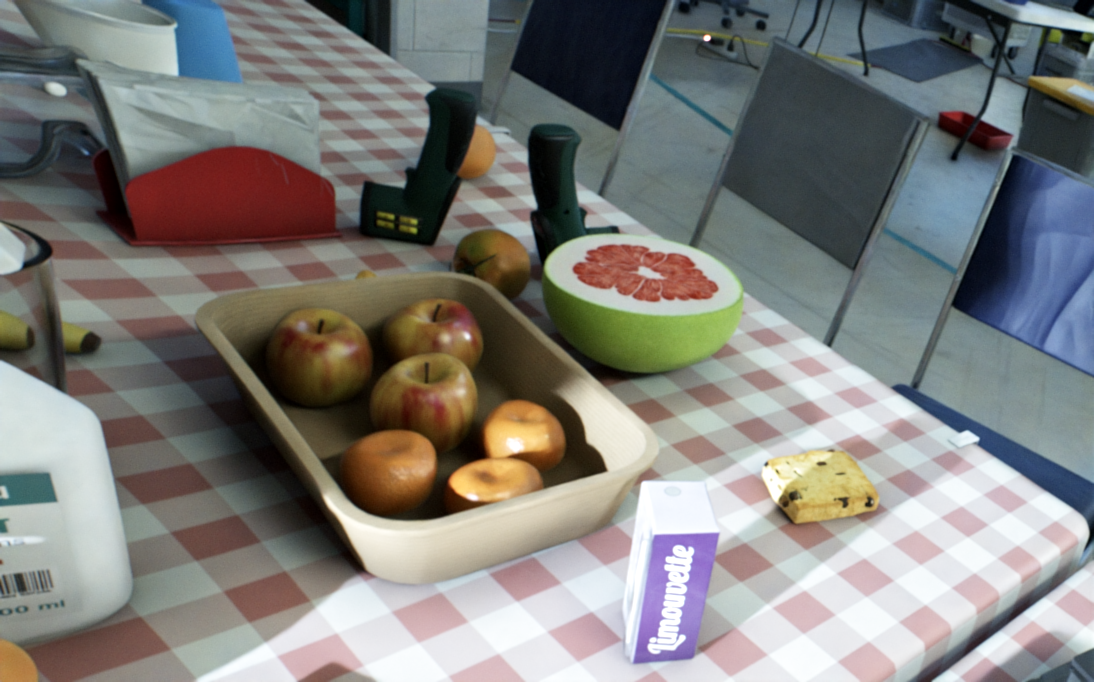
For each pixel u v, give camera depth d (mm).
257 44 1264
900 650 685
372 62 1339
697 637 611
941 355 2824
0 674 441
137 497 589
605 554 676
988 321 1597
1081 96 3896
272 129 839
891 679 673
